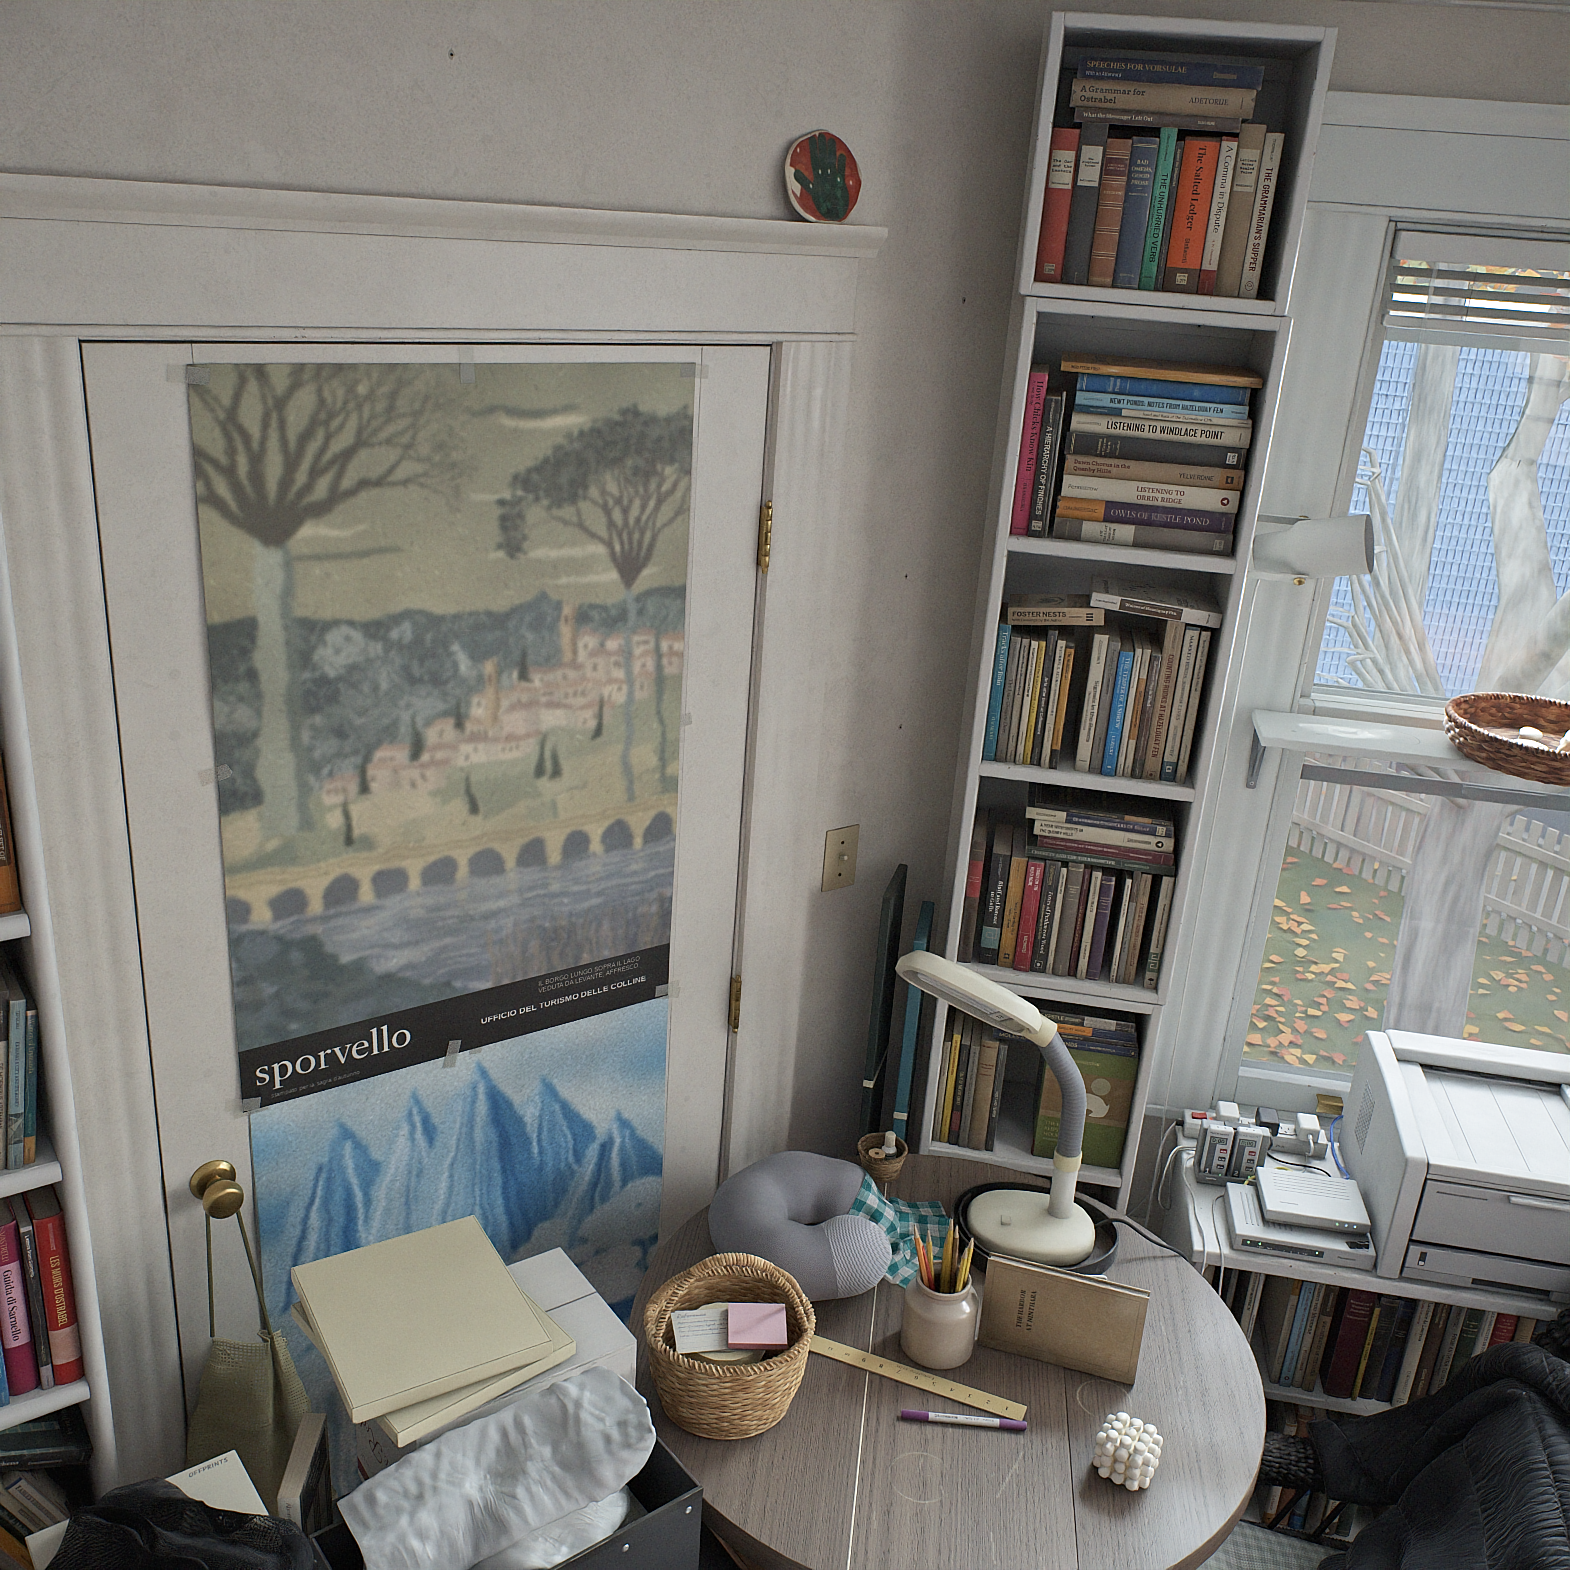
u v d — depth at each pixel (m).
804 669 2.339
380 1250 1.919
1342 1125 2.703
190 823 1.872
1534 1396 2.171
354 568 1.876
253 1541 1.531
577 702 2.133
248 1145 2.074
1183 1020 2.713
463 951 2.166
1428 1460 2.289
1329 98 2.140
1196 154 1.997
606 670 2.144
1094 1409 2.017
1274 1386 2.605
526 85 1.803
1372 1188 2.464
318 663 1.889
